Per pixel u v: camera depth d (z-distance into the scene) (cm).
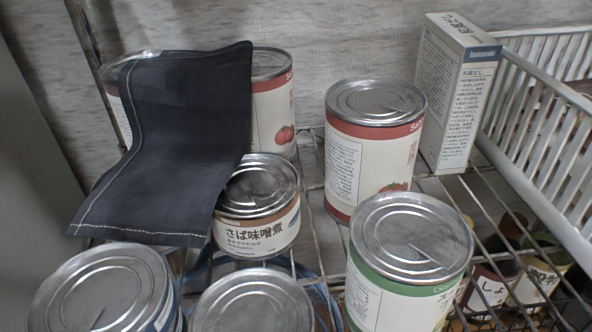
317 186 36.9
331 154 29.0
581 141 26.3
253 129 34.4
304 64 44.2
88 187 51.6
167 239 25.6
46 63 40.5
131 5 38.0
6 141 35.4
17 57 39.7
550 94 28.7
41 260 38.9
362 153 26.7
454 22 33.4
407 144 26.6
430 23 34.7
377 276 19.2
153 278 22.1
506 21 43.7
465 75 30.3
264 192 28.6
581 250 27.2
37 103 43.2
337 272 70.6
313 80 45.6
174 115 32.3
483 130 42.3
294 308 23.5
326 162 30.6
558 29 37.3
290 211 28.4
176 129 32.9
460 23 33.1
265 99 32.7
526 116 31.6
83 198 49.1
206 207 26.6
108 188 29.0
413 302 19.3
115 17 38.5
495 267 28.2
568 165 27.7
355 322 23.5
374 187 28.4
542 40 45.8
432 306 19.7
